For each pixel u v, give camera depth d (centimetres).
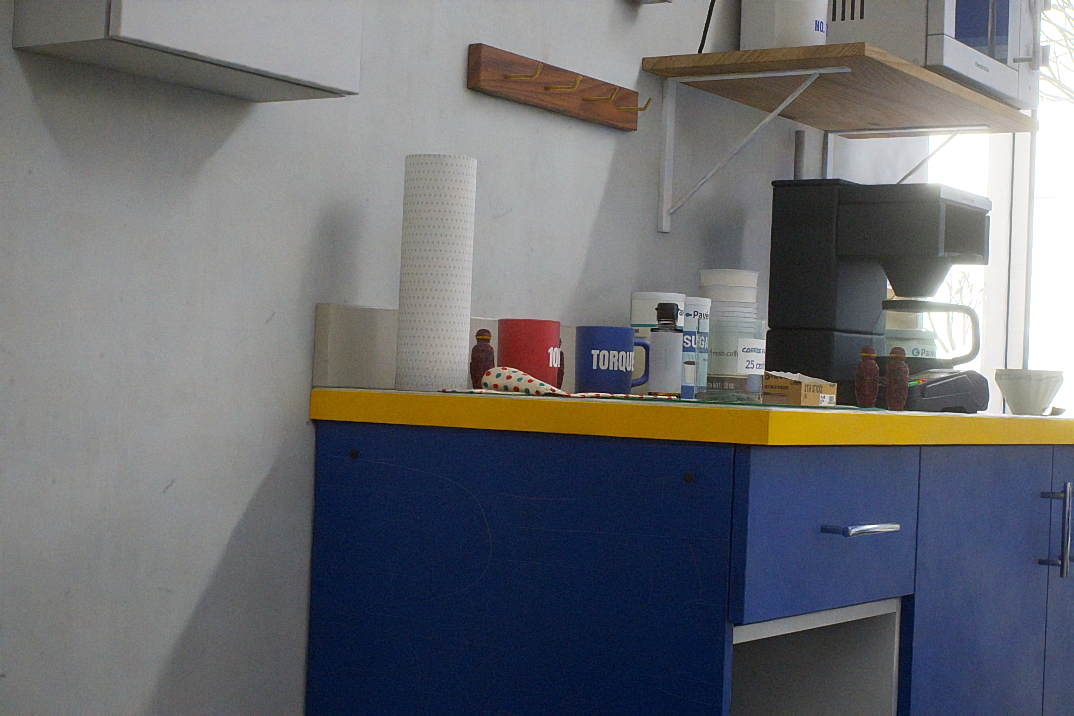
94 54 182.7
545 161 260.8
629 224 280.5
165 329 199.7
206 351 205.1
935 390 251.6
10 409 182.2
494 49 245.9
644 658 194.3
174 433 201.2
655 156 286.5
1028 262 458.7
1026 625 262.0
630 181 280.4
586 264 270.5
